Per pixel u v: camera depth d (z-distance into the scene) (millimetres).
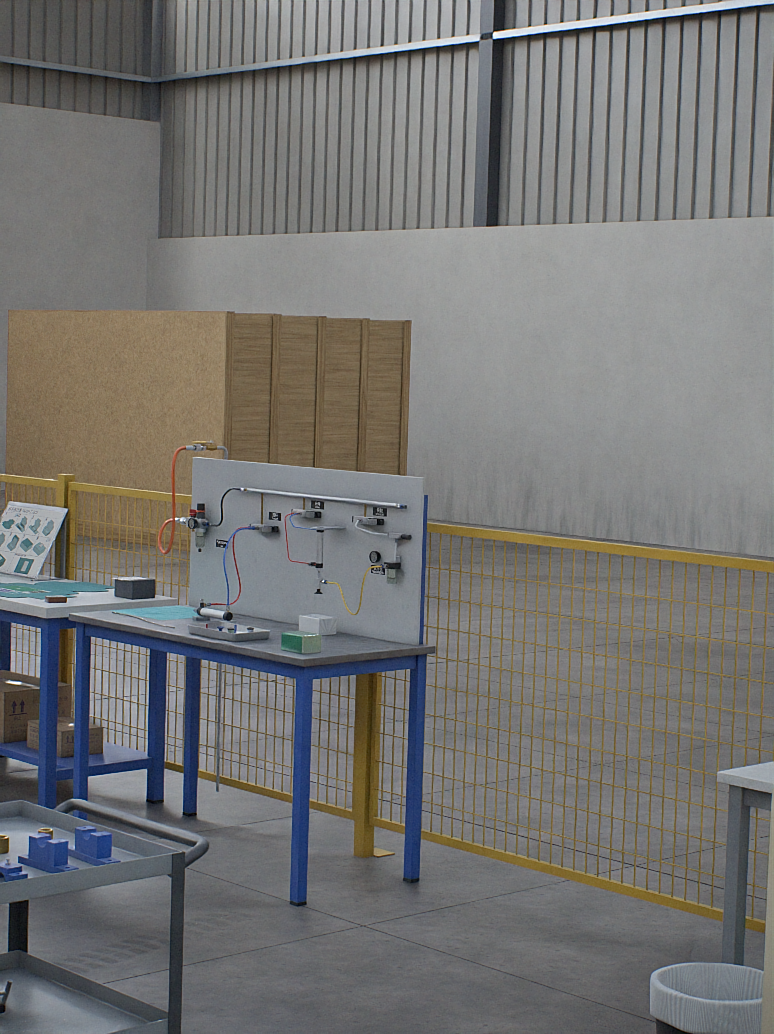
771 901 2462
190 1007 5520
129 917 6379
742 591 16370
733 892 4971
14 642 12262
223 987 5703
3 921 6291
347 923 6389
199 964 5911
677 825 7905
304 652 6575
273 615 7391
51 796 7665
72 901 6544
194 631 6950
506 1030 5412
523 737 9667
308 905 6585
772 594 16218
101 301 26145
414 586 6851
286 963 5948
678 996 4630
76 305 25892
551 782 8645
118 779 8431
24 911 4243
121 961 5917
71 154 25670
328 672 6591
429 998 5663
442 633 13274
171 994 3845
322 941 6183
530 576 17014
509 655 12369
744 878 4979
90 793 8148
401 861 7201
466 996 5691
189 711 7769
